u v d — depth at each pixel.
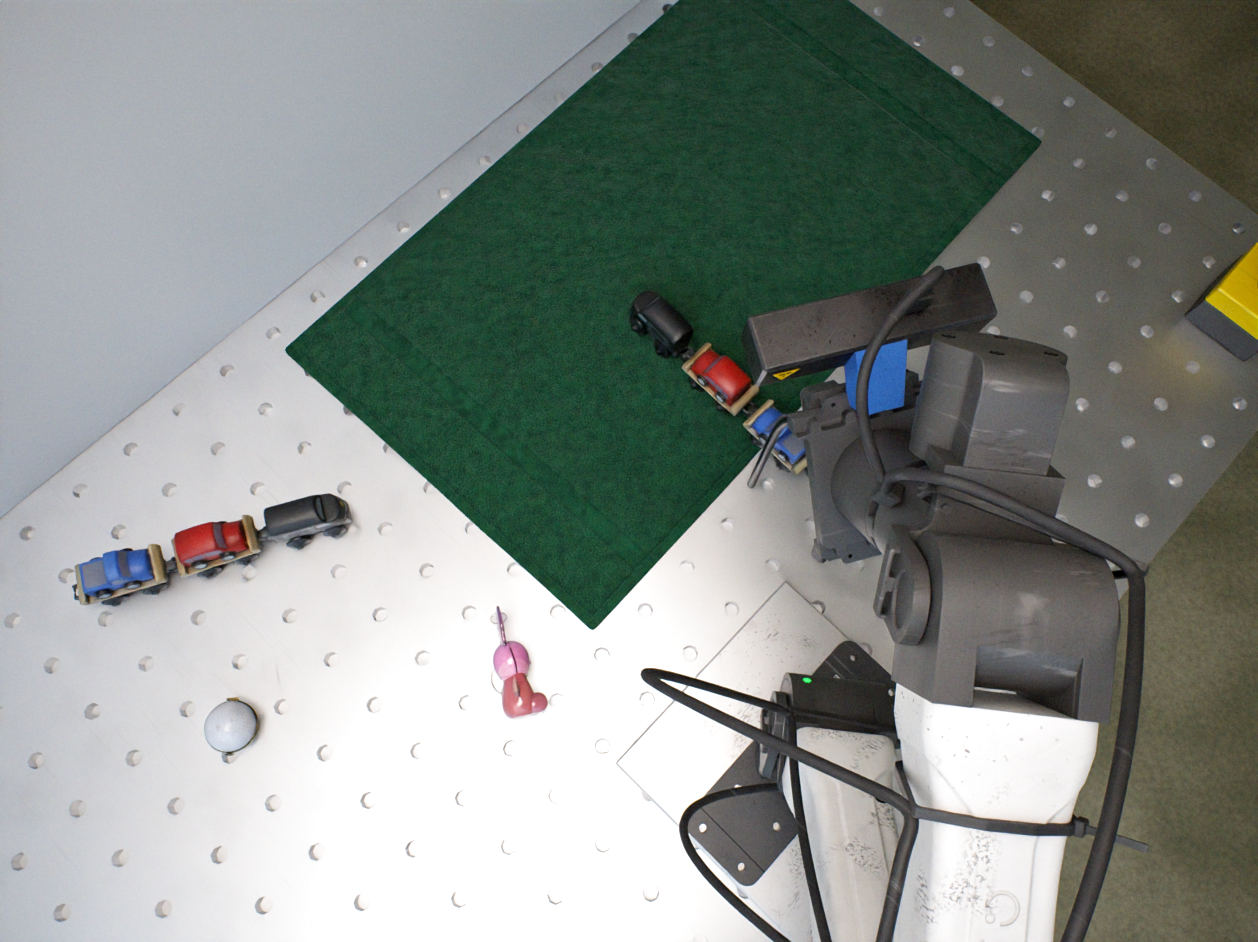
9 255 0.637
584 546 0.821
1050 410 0.391
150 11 0.591
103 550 0.807
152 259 0.734
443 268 0.893
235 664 0.792
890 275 0.910
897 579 0.396
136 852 0.740
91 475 0.825
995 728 0.358
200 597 0.799
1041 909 0.357
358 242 0.901
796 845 0.748
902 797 0.367
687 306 0.892
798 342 0.476
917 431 0.435
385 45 0.762
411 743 0.772
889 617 0.400
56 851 0.738
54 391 0.754
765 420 0.819
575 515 0.828
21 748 0.758
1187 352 0.904
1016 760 0.357
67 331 0.721
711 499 0.838
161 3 0.593
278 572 0.807
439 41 0.806
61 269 0.676
